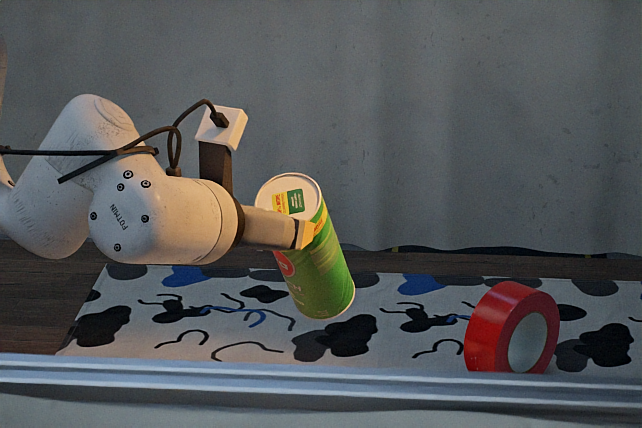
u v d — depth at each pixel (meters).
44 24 2.361
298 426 0.794
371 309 2.224
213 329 2.170
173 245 1.327
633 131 2.326
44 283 2.317
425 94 2.344
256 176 2.409
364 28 2.301
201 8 2.310
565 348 2.108
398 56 2.321
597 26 2.265
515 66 2.318
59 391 0.829
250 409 0.829
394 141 2.367
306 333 2.156
